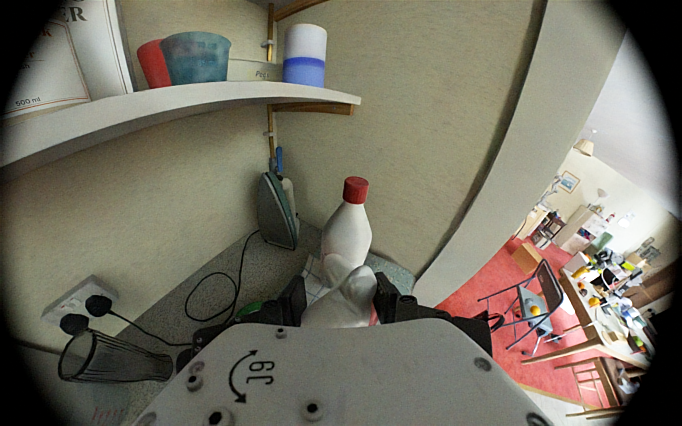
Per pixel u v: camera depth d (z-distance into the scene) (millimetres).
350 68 257
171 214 275
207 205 366
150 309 237
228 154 366
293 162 502
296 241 508
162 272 275
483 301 1122
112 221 147
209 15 130
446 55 154
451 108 203
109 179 128
